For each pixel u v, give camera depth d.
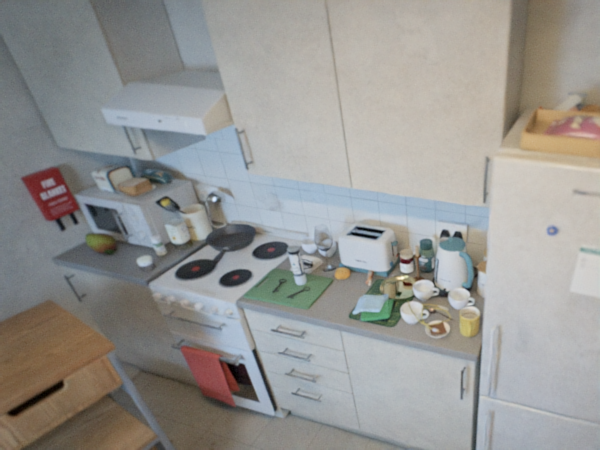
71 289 2.242
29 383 1.377
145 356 2.446
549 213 1.201
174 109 1.605
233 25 1.465
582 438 1.682
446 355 1.700
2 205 1.903
